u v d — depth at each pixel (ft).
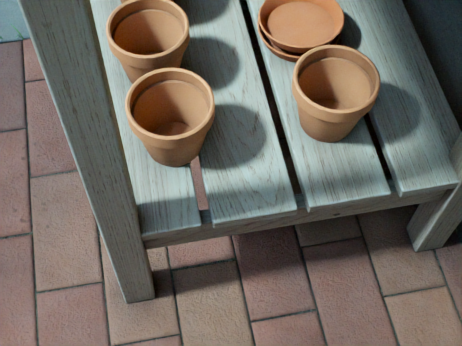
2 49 3.952
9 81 3.830
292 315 3.141
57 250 3.292
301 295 3.185
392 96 2.905
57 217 3.385
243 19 3.130
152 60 2.639
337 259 3.281
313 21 3.021
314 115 2.555
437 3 3.163
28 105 3.745
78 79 1.688
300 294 3.187
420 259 3.287
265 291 3.192
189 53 3.021
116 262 2.714
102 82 1.718
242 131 2.804
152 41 2.954
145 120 2.688
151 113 2.710
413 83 2.943
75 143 1.930
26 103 3.766
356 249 3.310
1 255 3.277
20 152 3.584
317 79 2.774
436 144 2.779
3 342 3.058
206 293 3.187
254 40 4.007
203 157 2.737
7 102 3.754
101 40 3.056
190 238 2.744
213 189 2.660
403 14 3.155
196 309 3.145
